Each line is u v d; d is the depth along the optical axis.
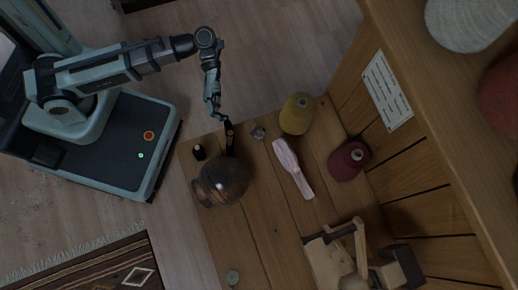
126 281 1.683
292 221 1.104
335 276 1.035
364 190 1.146
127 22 2.057
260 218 1.099
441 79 0.451
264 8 2.145
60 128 1.196
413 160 0.863
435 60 0.458
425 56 0.458
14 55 1.244
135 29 2.048
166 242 1.748
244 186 1.008
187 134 1.902
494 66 0.422
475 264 0.768
